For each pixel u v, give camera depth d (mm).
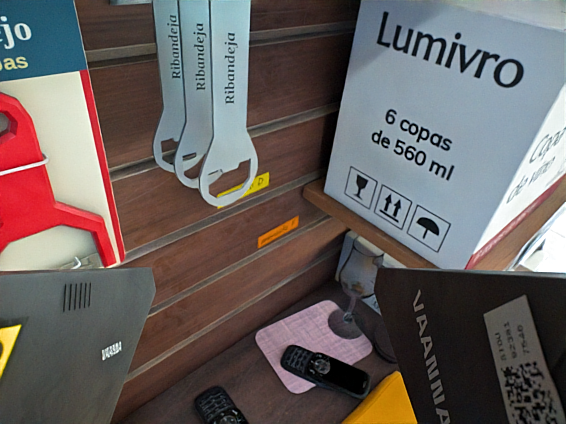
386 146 428
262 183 480
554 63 292
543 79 300
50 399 72
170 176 380
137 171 355
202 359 593
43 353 70
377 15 381
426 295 97
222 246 489
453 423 83
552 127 339
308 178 553
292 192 534
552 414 55
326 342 648
